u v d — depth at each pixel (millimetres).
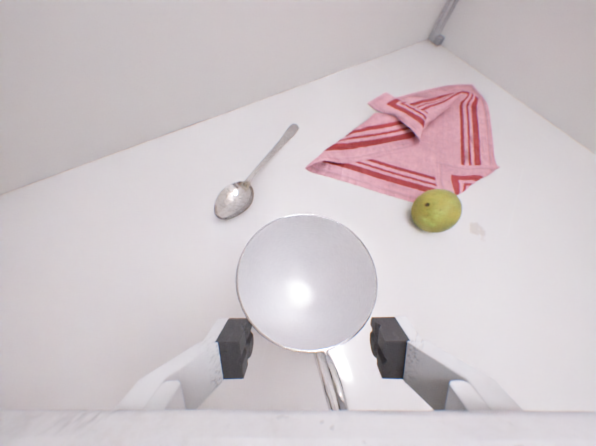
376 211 372
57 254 299
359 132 431
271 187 373
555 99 487
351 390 266
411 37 571
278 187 374
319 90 486
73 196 335
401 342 78
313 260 152
